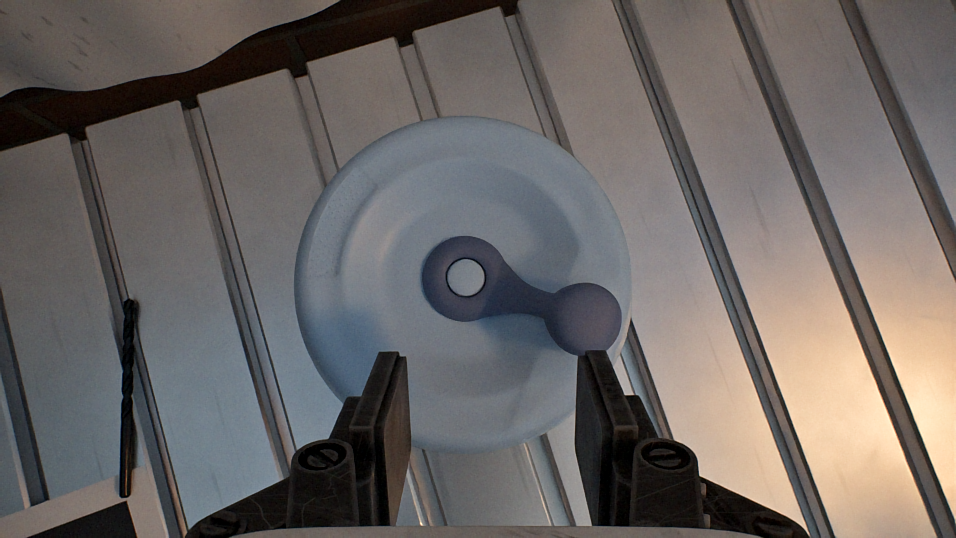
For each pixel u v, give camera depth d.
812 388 0.286
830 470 0.281
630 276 0.243
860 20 0.313
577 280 0.235
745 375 0.286
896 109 0.308
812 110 0.303
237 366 0.282
